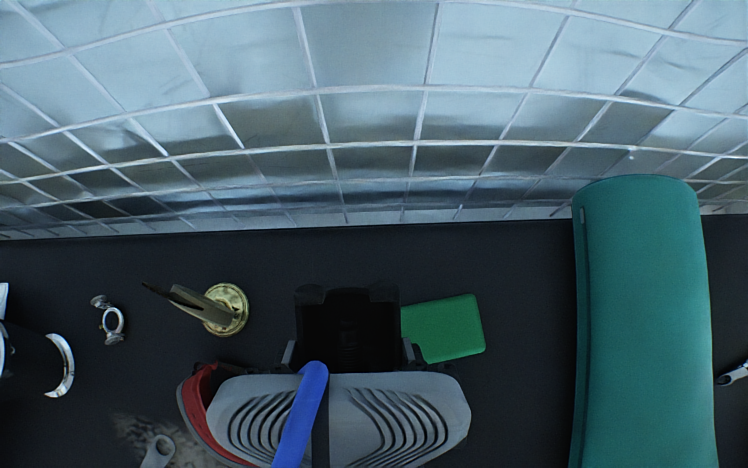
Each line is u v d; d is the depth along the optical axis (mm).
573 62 365
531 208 710
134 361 402
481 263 437
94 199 503
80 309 418
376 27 328
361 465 115
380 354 310
